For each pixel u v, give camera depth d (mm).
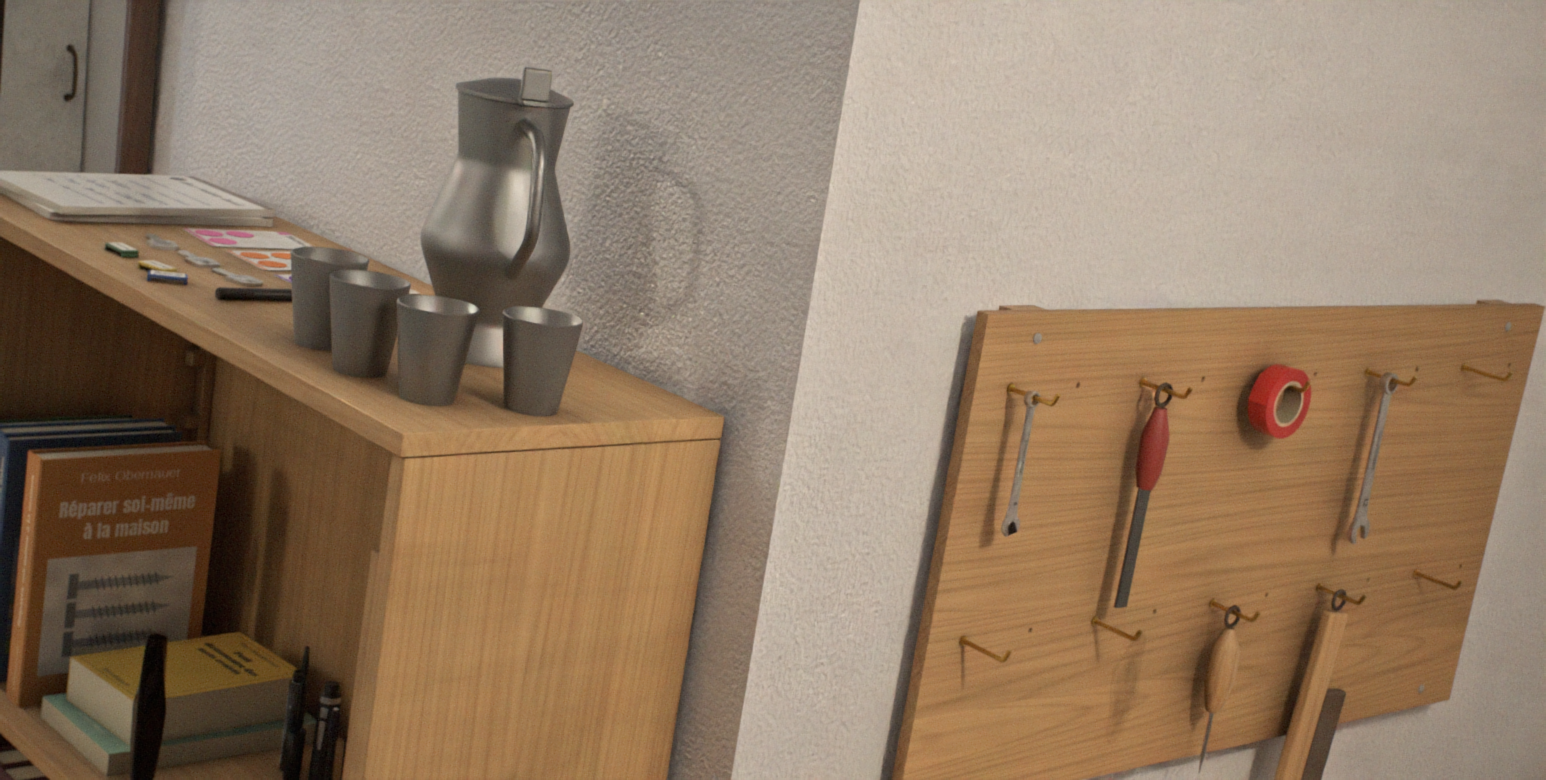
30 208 2008
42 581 2025
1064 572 1853
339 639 2096
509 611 1593
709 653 1716
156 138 2370
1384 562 2173
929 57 1626
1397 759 2350
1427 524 2205
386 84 2032
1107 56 1751
